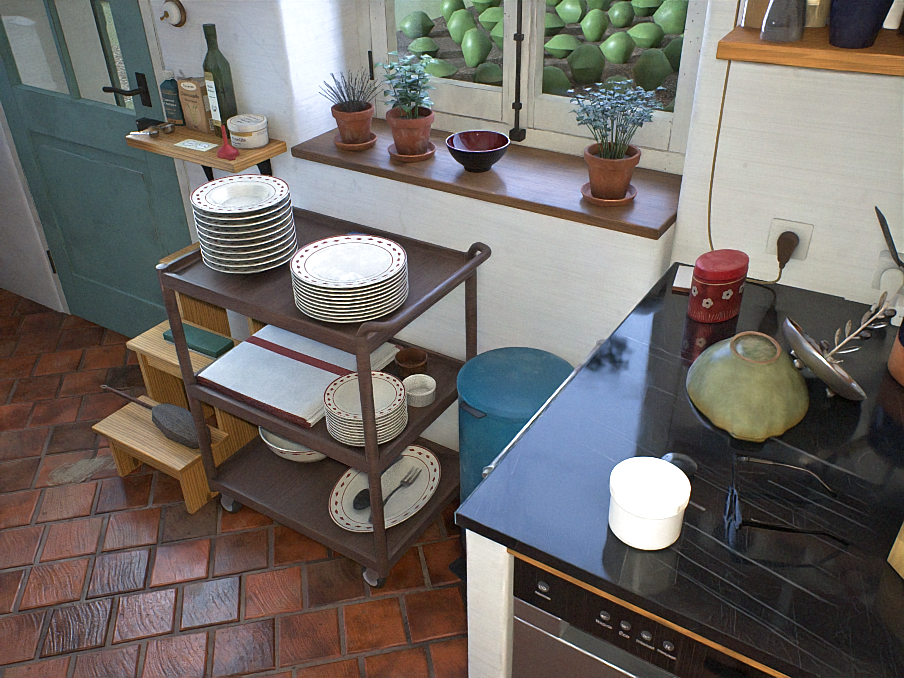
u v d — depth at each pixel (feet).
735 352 4.482
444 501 7.365
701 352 5.015
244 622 6.881
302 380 7.005
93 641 6.744
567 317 6.587
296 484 7.653
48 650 6.684
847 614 3.377
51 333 10.812
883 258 5.175
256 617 6.916
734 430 4.319
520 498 3.970
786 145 5.270
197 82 7.339
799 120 5.161
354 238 6.295
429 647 6.635
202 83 7.363
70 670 6.545
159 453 7.699
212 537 7.701
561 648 4.016
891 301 5.368
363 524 7.111
